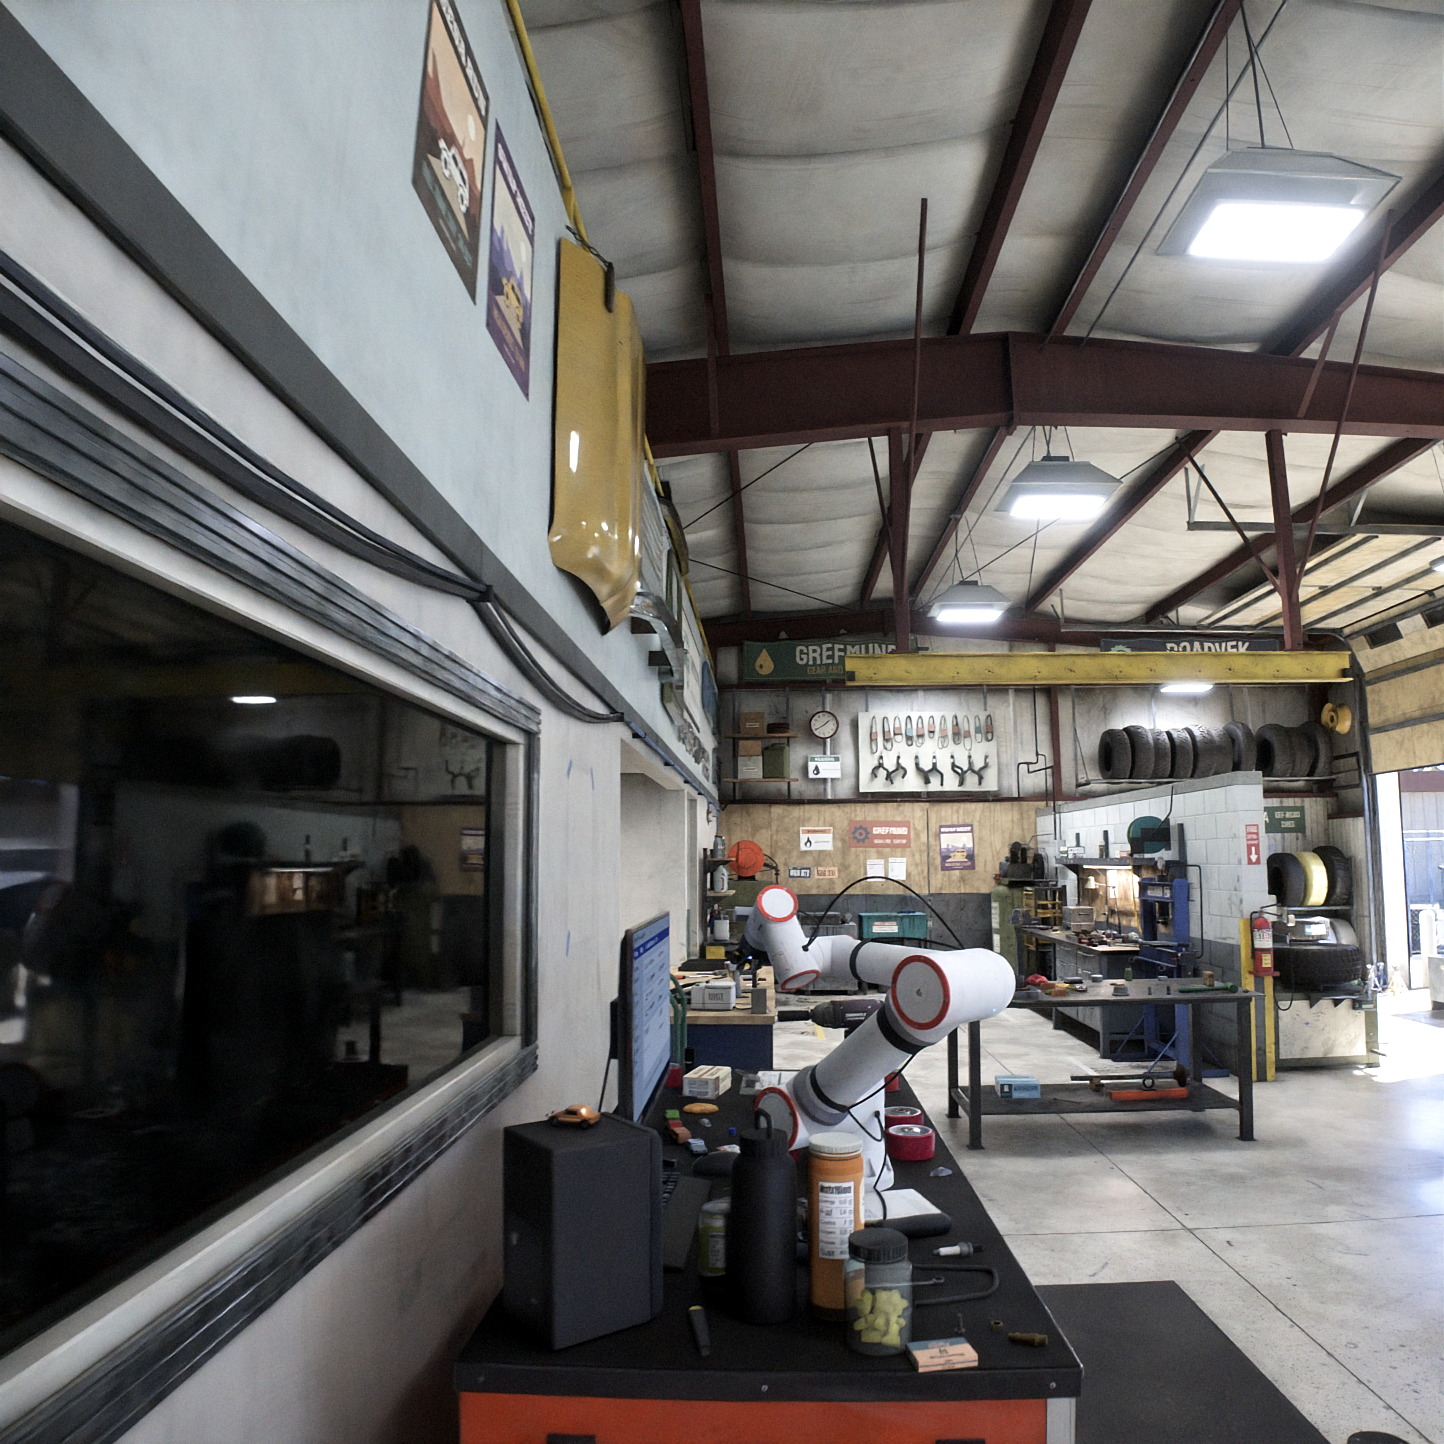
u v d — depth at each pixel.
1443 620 10.093
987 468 8.478
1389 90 4.041
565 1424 1.158
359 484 1.670
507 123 2.575
